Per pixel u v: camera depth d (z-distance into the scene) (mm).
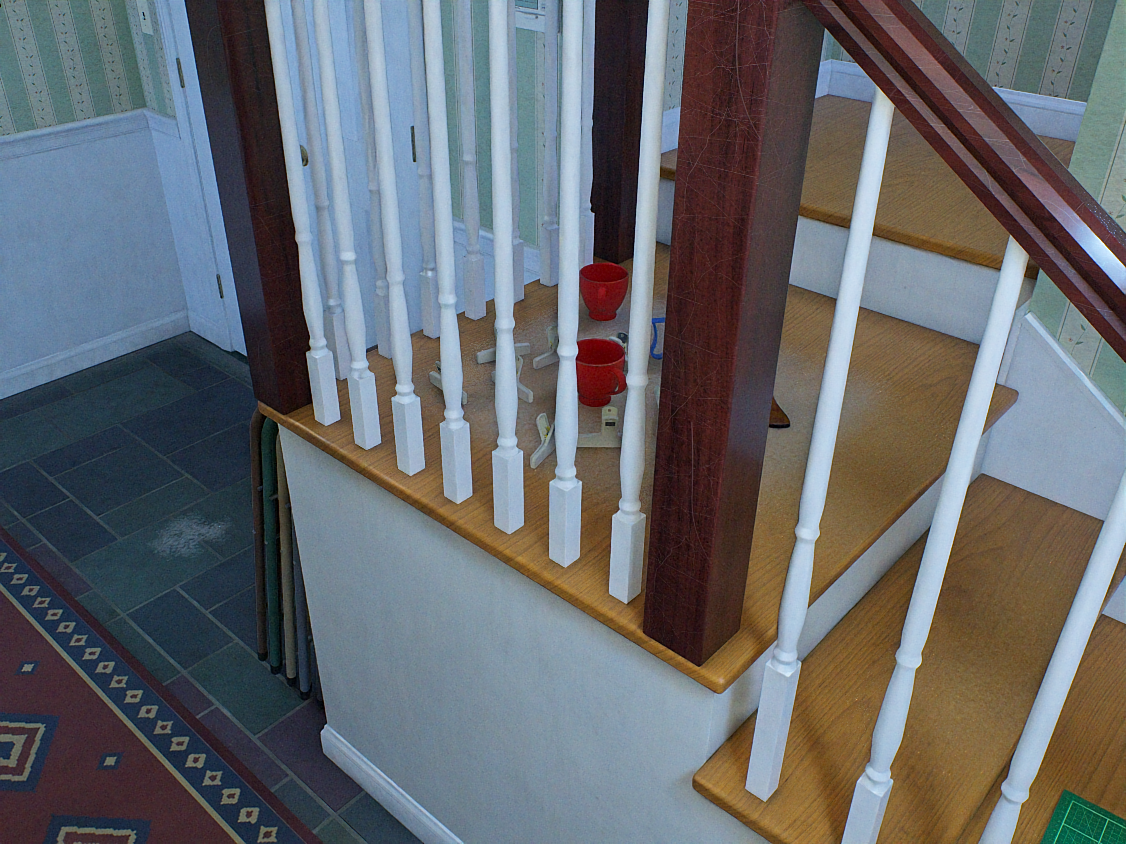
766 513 1472
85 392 3627
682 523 1125
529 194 2456
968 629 1538
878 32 778
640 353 1116
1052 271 768
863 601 1590
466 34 1732
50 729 2303
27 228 3449
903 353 1908
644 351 1116
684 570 1153
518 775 1699
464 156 1848
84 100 3437
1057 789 1515
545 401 1742
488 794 1806
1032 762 971
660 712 1353
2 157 3296
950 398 1764
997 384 1808
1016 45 2485
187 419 3475
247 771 2208
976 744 1349
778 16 815
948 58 766
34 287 3540
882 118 824
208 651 2528
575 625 1409
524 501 1491
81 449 3309
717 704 1282
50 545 2884
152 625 2606
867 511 1478
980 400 862
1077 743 1590
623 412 1713
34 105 3322
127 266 3772
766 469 1569
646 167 1006
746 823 1262
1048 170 747
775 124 874
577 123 1056
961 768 1315
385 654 1869
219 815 2112
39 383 3666
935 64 763
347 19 2669
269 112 1462
